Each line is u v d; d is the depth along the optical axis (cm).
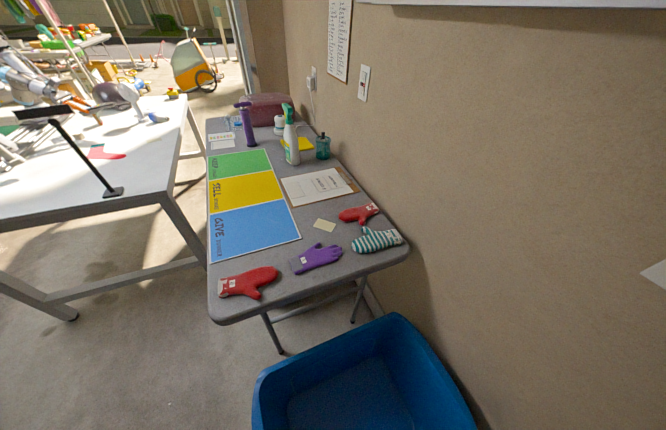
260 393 67.3
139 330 121.0
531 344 49.2
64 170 100.8
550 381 47.4
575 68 32.8
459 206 57.8
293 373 78.7
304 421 89.4
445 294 71.1
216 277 64.4
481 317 60.1
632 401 36.1
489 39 42.1
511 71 40.2
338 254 70.9
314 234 77.9
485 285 56.4
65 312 117.8
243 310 57.7
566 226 38.4
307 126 147.8
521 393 54.5
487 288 56.1
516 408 56.9
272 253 71.3
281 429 77.1
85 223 176.3
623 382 36.5
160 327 122.5
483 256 54.9
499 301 53.9
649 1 22.5
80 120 141.6
